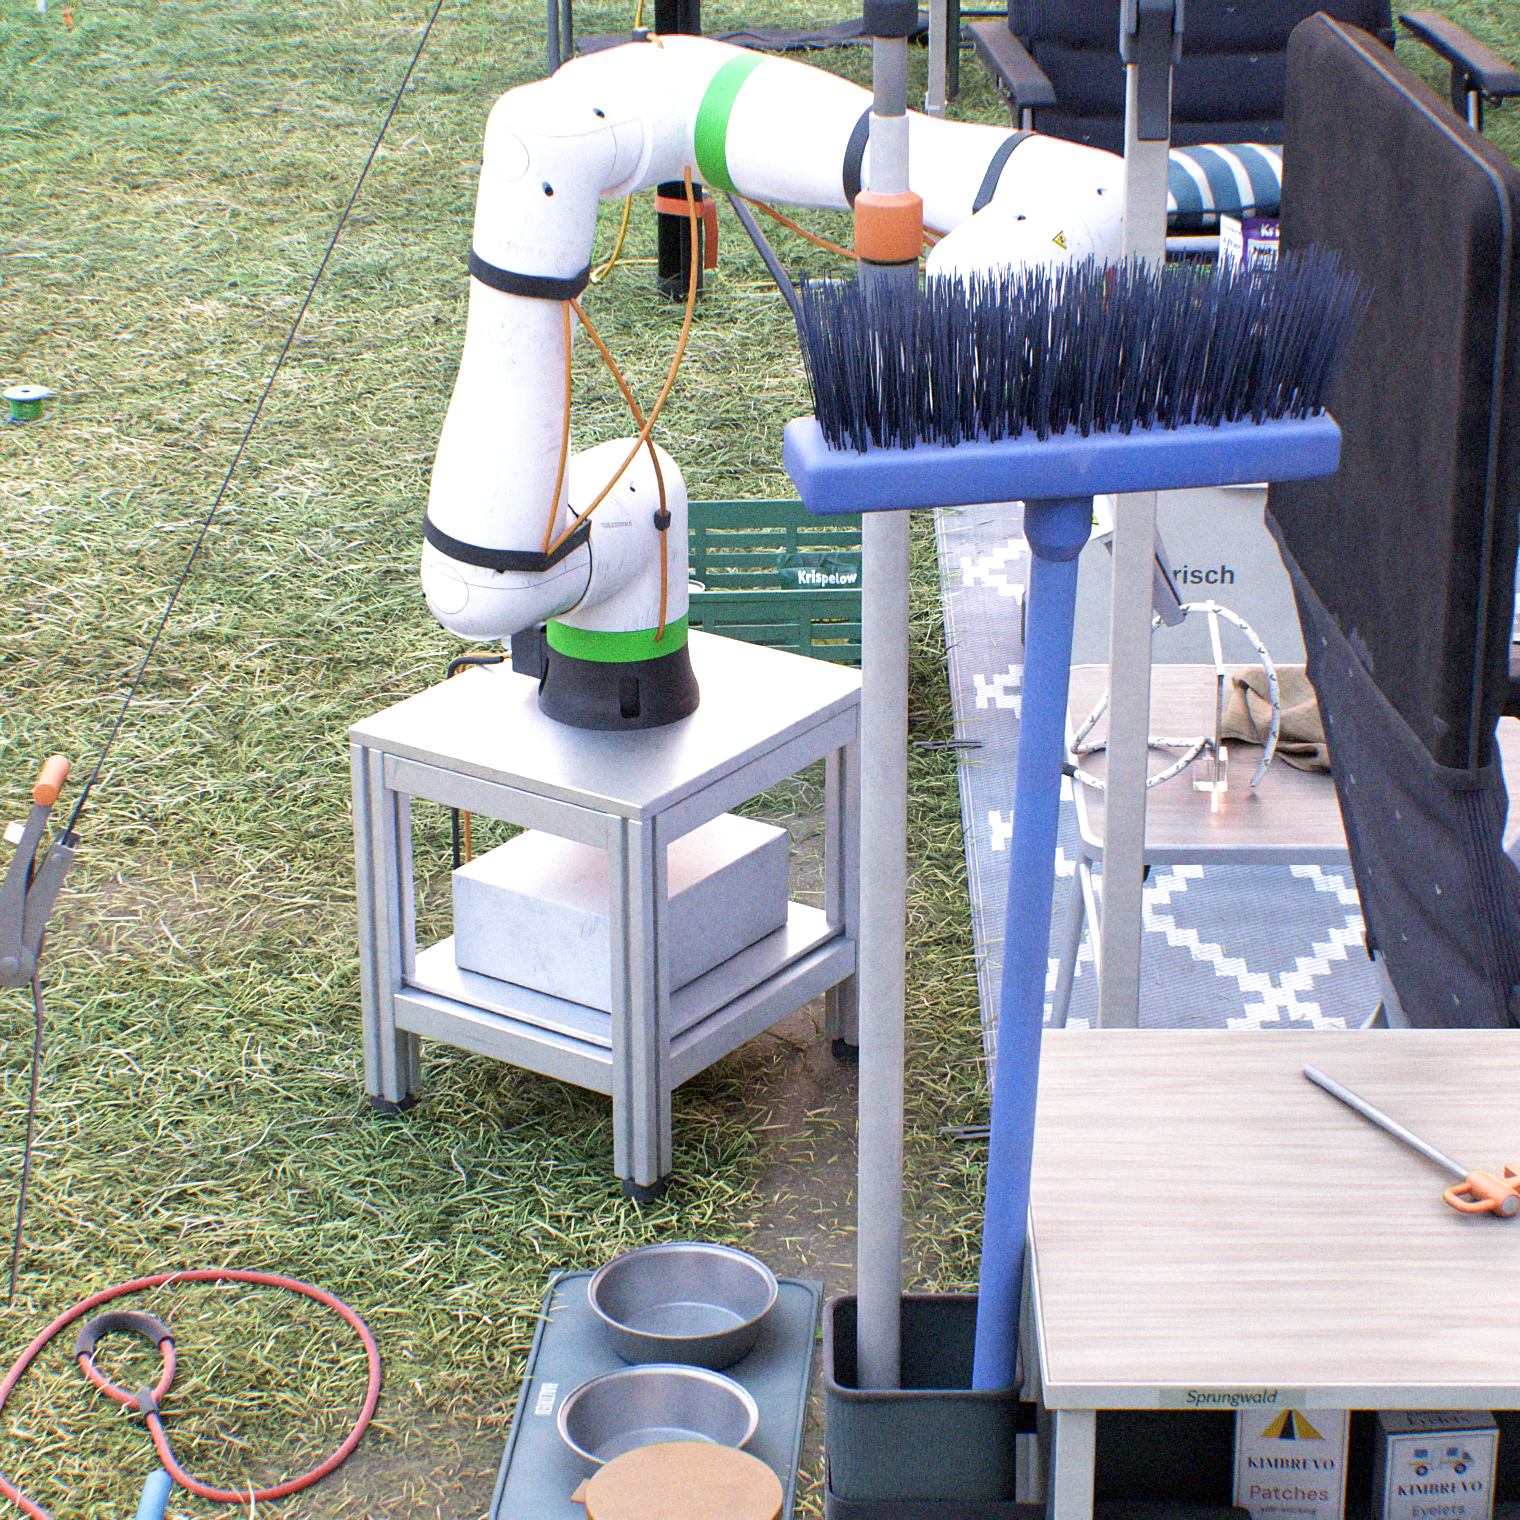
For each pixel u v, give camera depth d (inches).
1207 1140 90.10
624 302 257.68
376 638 202.72
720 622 200.68
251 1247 145.01
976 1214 147.16
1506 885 101.94
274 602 207.97
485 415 137.95
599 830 143.14
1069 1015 162.09
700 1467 121.34
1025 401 75.43
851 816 154.45
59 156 296.65
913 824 180.76
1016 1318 86.84
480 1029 149.79
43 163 295.37
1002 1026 83.11
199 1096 155.80
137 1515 117.61
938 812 181.98
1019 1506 88.53
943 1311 91.60
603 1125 153.12
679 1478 120.78
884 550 82.81
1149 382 76.17
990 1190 85.19
